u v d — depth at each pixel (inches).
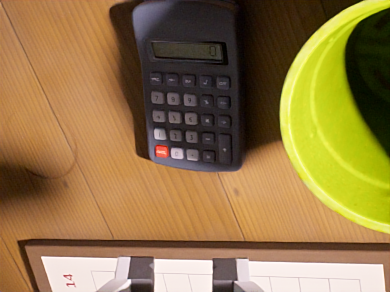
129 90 18.14
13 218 21.65
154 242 19.89
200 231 19.34
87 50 18.05
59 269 21.24
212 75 16.52
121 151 19.08
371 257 17.26
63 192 20.46
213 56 16.31
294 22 15.81
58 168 20.13
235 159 17.31
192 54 16.47
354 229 17.62
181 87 16.95
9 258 22.50
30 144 20.10
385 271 17.30
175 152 17.75
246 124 17.38
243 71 16.55
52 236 21.40
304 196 17.70
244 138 17.32
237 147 17.14
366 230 17.51
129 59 17.73
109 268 20.50
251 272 18.74
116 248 20.09
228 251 18.72
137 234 20.18
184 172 18.66
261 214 18.39
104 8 17.34
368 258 17.30
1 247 22.41
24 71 19.04
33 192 20.88
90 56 18.10
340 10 15.33
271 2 15.80
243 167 17.95
